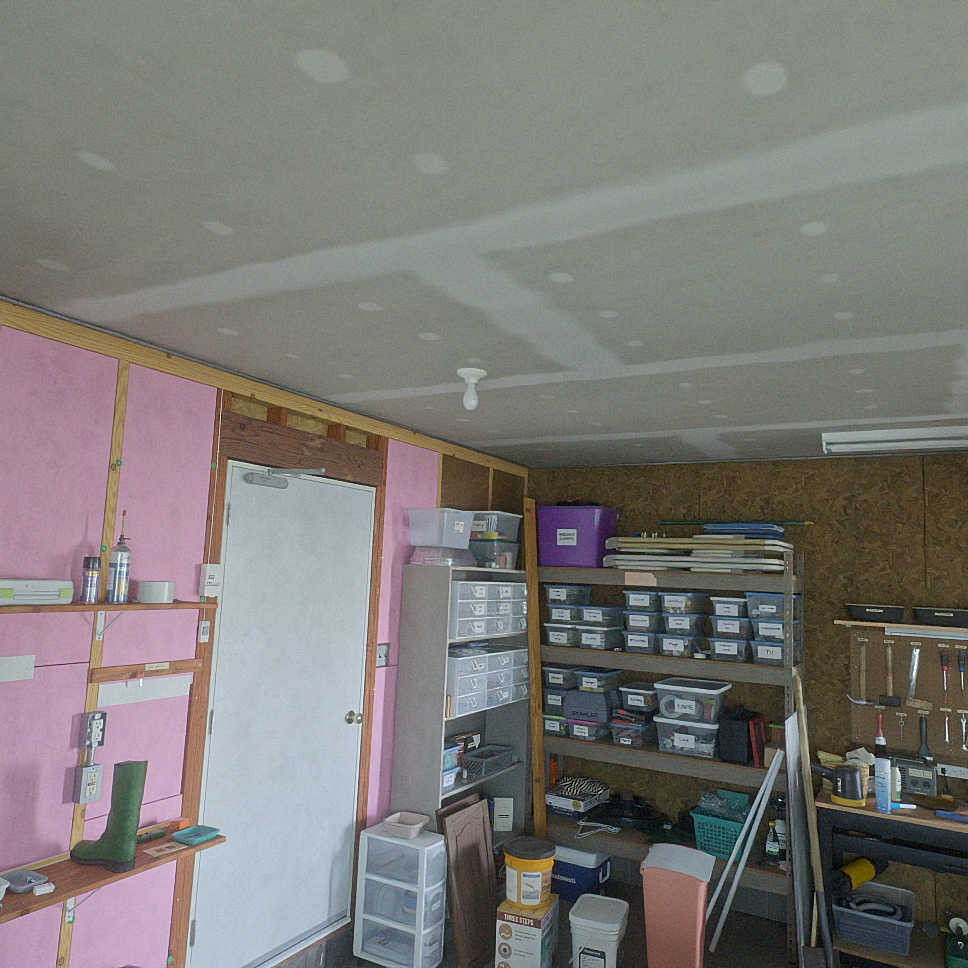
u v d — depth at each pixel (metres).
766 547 4.025
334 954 3.637
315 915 3.530
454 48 1.159
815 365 2.712
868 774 3.930
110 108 1.354
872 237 1.721
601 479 5.215
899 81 1.199
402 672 4.075
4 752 2.366
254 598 3.235
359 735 3.817
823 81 1.204
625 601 5.035
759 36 1.111
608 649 4.665
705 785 4.663
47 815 2.477
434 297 2.192
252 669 3.220
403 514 4.171
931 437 3.661
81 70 1.255
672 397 3.256
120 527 2.708
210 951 3.020
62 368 2.540
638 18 1.084
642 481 5.072
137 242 1.909
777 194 1.547
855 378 2.859
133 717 2.742
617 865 4.865
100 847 2.423
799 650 4.467
